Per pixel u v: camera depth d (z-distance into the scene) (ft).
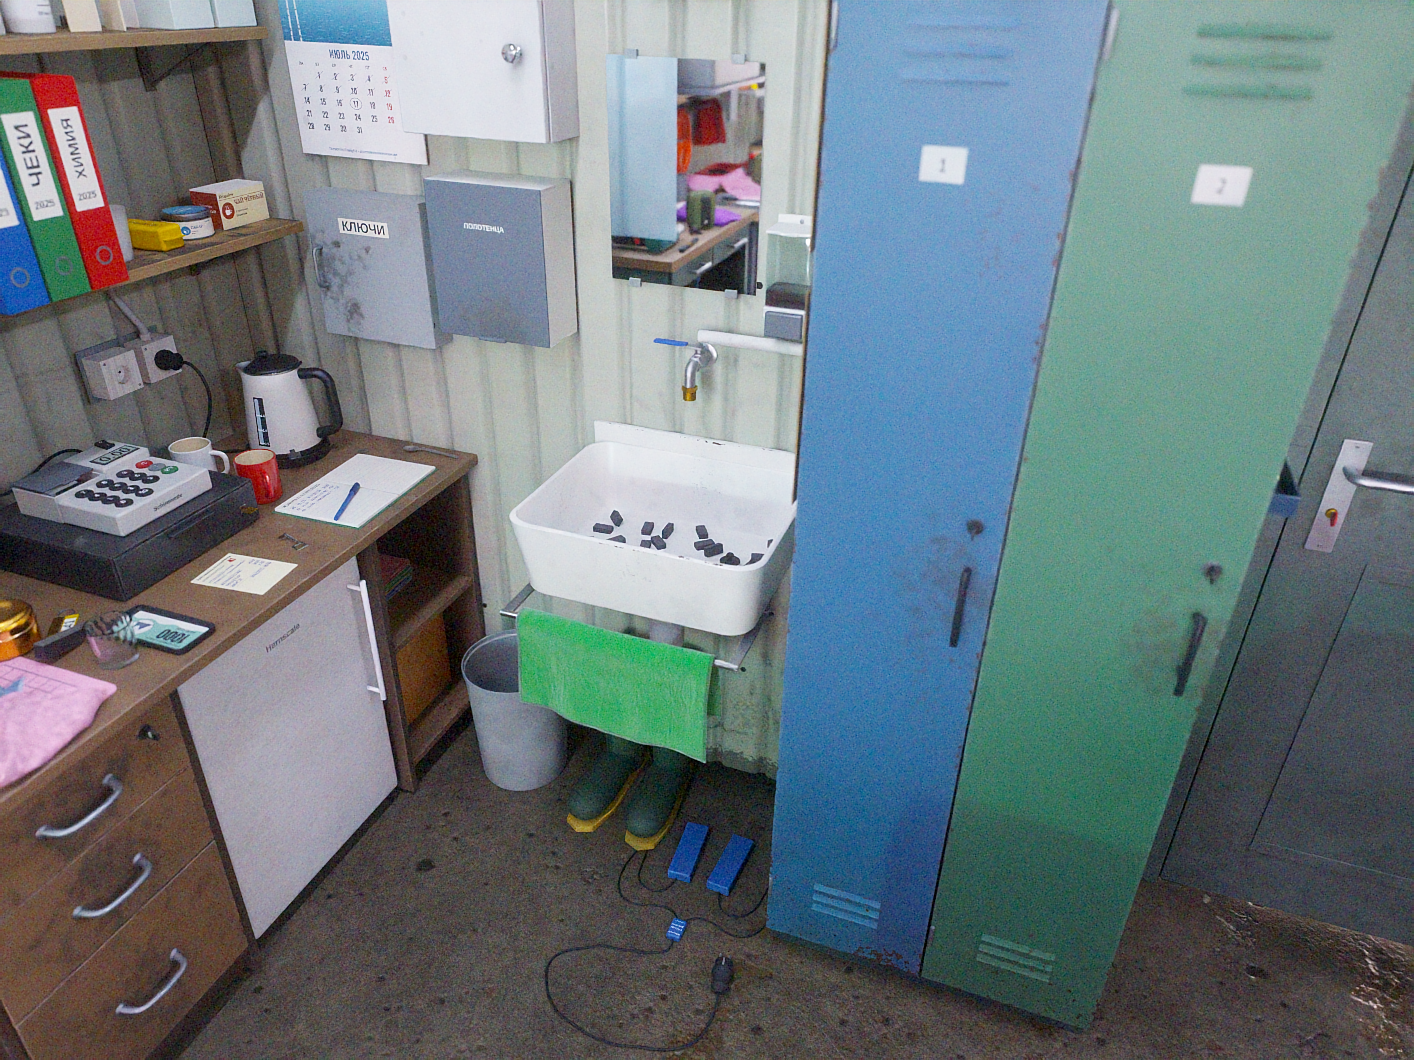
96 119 6.181
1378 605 5.670
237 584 5.814
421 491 6.902
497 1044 5.947
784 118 5.552
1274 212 3.600
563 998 6.221
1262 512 4.108
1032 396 4.285
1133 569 4.419
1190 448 4.089
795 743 5.601
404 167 6.539
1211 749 6.469
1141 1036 6.076
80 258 5.231
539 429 7.156
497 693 7.195
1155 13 3.449
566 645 5.885
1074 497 4.360
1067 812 5.164
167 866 5.392
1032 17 3.581
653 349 6.520
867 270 4.213
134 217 6.564
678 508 6.896
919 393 4.386
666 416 6.724
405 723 7.395
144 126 6.501
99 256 5.331
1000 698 4.981
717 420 6.600
